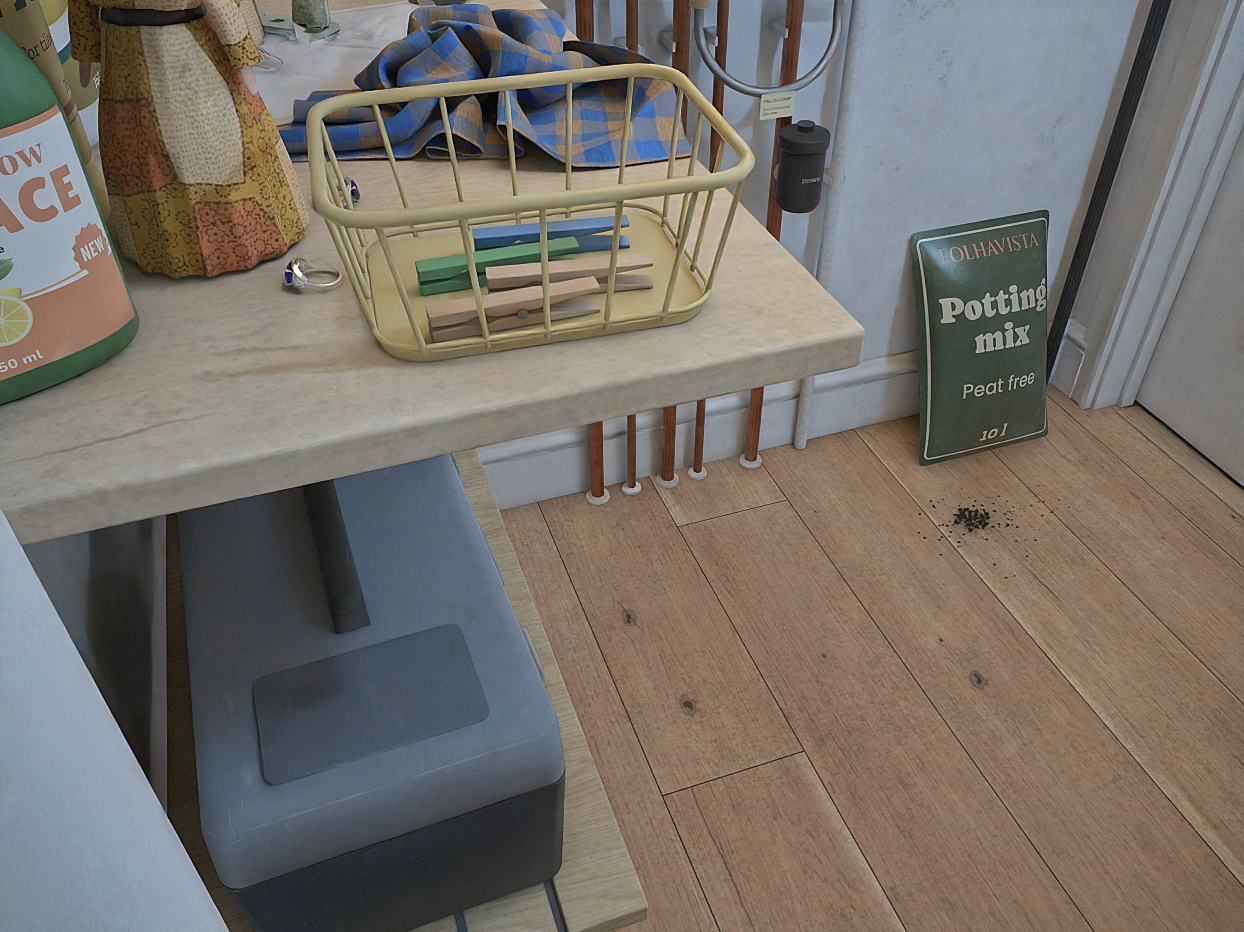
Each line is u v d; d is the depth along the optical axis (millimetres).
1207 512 1668
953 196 1613
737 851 1216
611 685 1405
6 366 382
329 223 377
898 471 1751
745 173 388
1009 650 1449
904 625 1485
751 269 471
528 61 576
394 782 570
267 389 400
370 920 649
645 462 1722
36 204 364
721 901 1168
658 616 1501
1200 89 1503
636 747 1328
